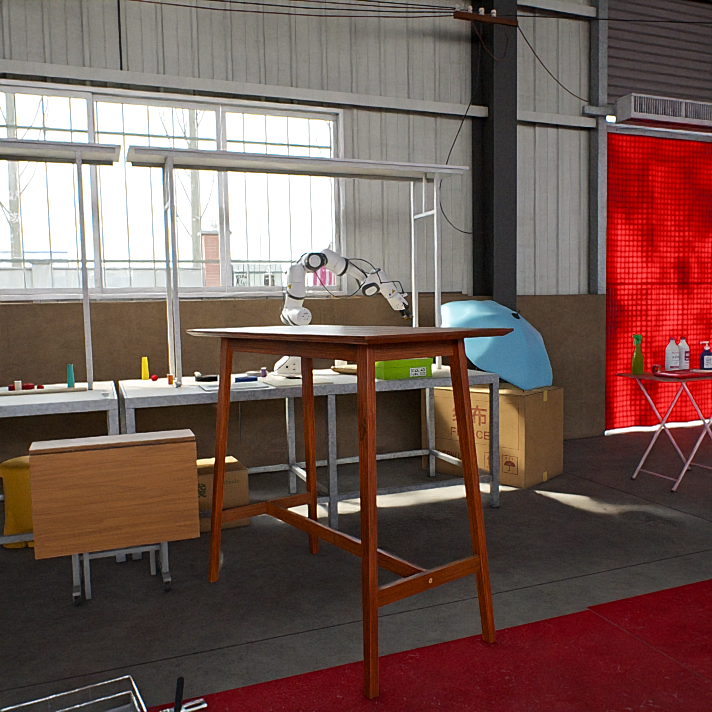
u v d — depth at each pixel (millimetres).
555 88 5451
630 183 5687
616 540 3178
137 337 4283
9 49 4026
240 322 4514
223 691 1984
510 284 5054
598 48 5426
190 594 2675
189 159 3563
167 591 2708
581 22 5483
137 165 3594
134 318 4268
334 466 3366
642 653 2146
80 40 4174
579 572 2810
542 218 5489
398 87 4959
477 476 2210
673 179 5864
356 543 2379
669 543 3122
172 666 2132
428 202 5110
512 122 4952
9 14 4023
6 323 4008
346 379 3555
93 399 2950
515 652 2172
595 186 5541
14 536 2864
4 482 3254
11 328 4019
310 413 2963
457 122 5153
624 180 5665
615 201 5639
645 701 1886
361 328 2444
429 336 1931
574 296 5485
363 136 4886
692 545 3089
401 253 5057
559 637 2263
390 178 4137
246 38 4539
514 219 5023
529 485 4134
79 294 4255
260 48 4563
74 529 2582
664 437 5558
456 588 2679
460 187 5199
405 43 4956
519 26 5293
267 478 4492
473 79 5146
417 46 4992
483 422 4269
